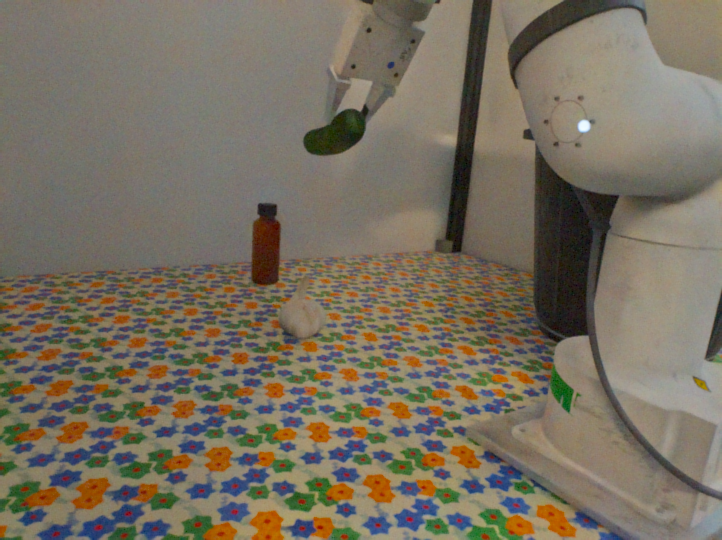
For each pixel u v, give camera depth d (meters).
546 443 0.430
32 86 0.762
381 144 1.117
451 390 0.545
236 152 0.950
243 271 0.943
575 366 0.404
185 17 0.851
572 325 0.672
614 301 0.392
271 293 0.826
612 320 0.394
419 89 1.137
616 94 0.289
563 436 0.412
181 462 0.392
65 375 0.509
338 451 0.422
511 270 1.130
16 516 0.326
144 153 0.866
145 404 0.469
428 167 1.202
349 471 0.397
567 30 0.301
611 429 0.377
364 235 1.148
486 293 0.929
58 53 0.770
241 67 0.919
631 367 0.387
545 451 0.420
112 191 0.853
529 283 1.028
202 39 0.873
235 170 0.956
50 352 0.556
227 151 0.940
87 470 0.374
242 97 0.932
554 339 0.711
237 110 0.933
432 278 1.004
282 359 0.586
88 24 0.782
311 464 0.402
